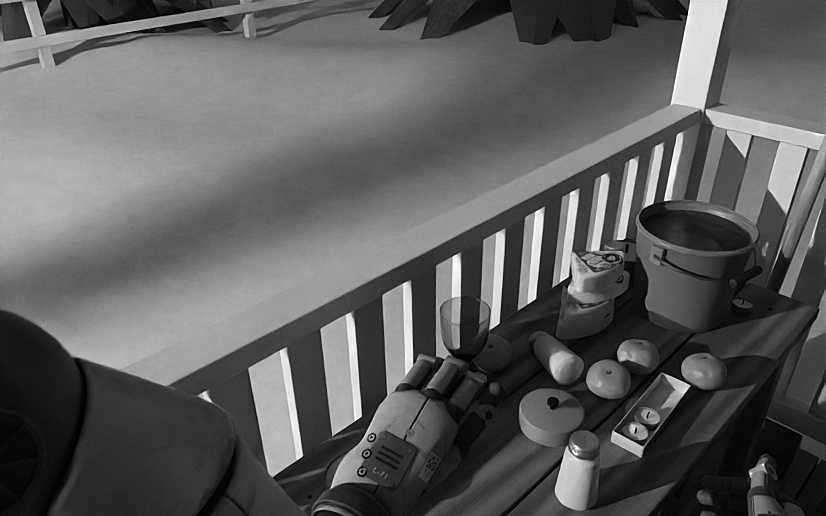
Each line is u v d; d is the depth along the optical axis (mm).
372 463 524
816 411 1769
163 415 277
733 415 1032
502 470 940
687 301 1164
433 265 1089
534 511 879
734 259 1110
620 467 940
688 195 1788
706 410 1035
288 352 959
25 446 222
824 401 1742
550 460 954
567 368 1069
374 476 518
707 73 1609
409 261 1041
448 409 557
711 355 1079
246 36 7468
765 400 1331
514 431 1004
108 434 251
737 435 1410
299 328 919
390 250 1067
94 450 245
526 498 897
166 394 290
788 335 1195
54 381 238
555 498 896
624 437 961
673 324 1203
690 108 1658
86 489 243
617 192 1543
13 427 219
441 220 1155
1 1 5633
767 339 1186
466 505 889
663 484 913
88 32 6204
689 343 1181
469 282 1232
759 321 1233
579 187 1349
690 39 1608
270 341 889
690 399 1057
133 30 6485
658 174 1680
